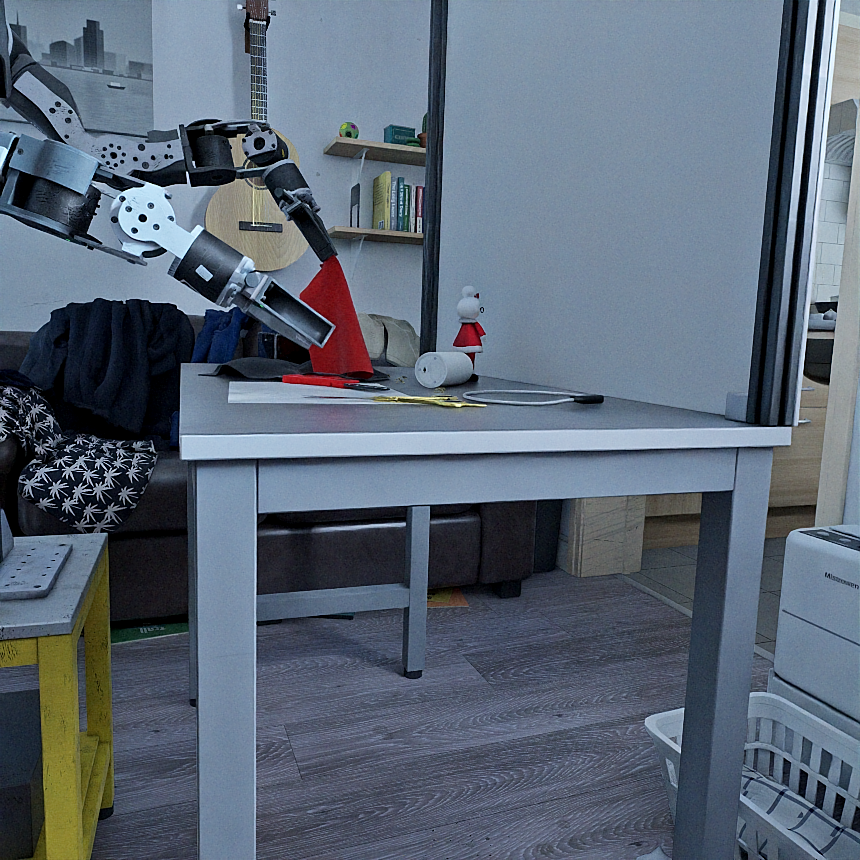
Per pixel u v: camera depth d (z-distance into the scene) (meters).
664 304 0.851
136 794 1.234
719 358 0.765
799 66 0.626
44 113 0.981
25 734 0.965
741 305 0.734
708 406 0.782
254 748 0.555
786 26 0.639
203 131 1.082
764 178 0.703
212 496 0.520
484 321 1.357
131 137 2.426
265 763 1.335
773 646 1.930
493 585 2.259
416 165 2.785
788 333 0.663
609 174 0.957
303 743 1.404
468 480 0.584
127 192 0.648
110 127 2.368
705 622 0.712
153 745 1.380
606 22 0.960
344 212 2.714
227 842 0.558
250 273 0.628
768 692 1.420
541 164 1.137
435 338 1.610
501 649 1.856
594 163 0.991
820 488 1.540
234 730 0.548
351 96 2.667
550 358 1.116
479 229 1.375
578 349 1.037
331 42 2.616
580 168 1.026
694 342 0.802
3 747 0.934
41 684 0.799
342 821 1.184
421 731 1.460
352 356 1.080
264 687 1.618
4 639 0.782
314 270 2.703
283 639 1.872
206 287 0.684
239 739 0.550
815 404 2.917
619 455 0.627
